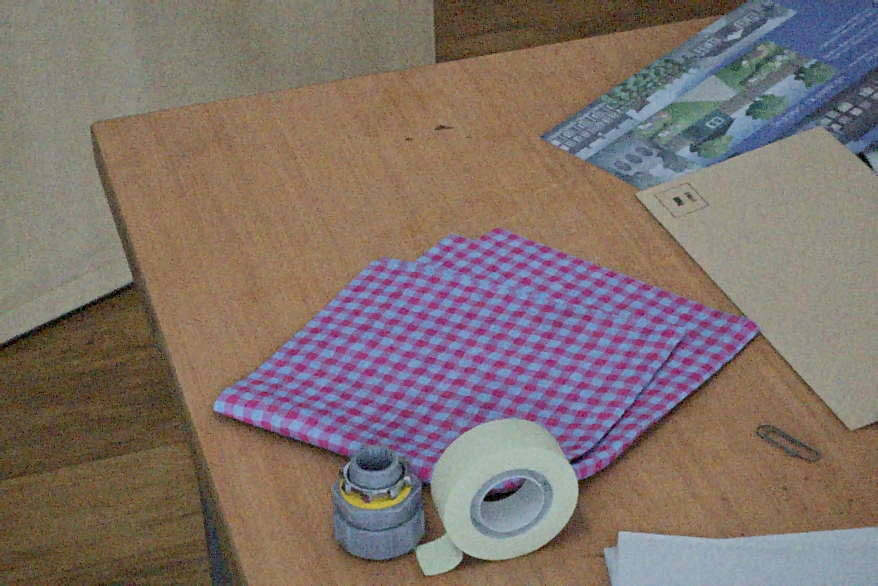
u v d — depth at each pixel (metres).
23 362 2.176
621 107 1.067
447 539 0.773
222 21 2.235
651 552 0.761
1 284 2.162
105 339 2.209
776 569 0.750
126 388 2.126
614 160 1.030
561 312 0.905
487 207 0.998
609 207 0.993
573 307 0.908
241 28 2.259
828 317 0.891
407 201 1.006
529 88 1.109
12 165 2.109
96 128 1.086
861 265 0.918
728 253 0.945
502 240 0.966
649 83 1.081
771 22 1.109
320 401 0.848
